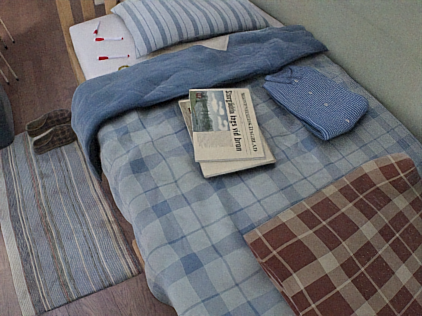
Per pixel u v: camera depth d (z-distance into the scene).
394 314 0.573
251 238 0.691
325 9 1.171
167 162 0.830
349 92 0.969
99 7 2.524
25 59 2.046
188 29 1.157
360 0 0.995
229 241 0.702
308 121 0.885
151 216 0.740
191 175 0.805
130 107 0.919
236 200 0.773
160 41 1.130
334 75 1.105
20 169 1.448
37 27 2.344
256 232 0.701
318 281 0.622
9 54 2.101
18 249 1.189
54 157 1.502
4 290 1.077
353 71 1.180
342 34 1.151
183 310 0.618
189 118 0.907
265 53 1.090
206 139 0.853
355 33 1.089
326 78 1.030
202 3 1.265
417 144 0.910
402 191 0.754
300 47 1.141
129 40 1.239
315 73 1.040
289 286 0.616
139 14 1.188
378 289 0.610
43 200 1.349
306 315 0.580
